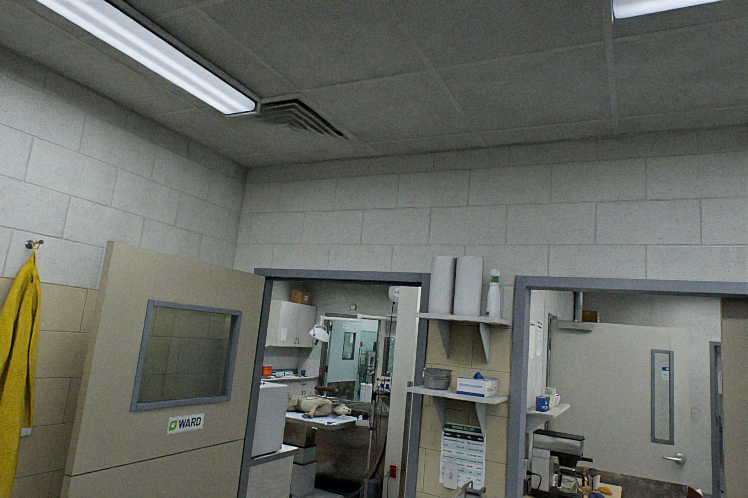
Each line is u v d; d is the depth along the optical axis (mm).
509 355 2400
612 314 7401
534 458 3560
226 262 3215
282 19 1712
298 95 2248
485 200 2601
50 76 2242
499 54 1798
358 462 5574
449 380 2331
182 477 2529
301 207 3118
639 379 4263
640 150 2318
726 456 2078
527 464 3542
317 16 1678
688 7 1474
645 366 4265
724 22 1519
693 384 6803
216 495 2749
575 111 2167
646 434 4169
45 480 2231
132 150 2610
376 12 1628
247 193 3338
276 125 2616
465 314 2328
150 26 1782
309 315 9402
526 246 2463
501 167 2597
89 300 2408
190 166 2951
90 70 2208
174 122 2709
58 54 2094
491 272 2347
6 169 2087
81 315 2373
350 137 2672
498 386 2395
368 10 1622
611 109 2114
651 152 2295
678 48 1670
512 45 1737
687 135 2244
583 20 1573
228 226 3229
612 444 4248
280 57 1956
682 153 2239
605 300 7478
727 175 2146
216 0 1641
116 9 1673
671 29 1573
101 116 2457
